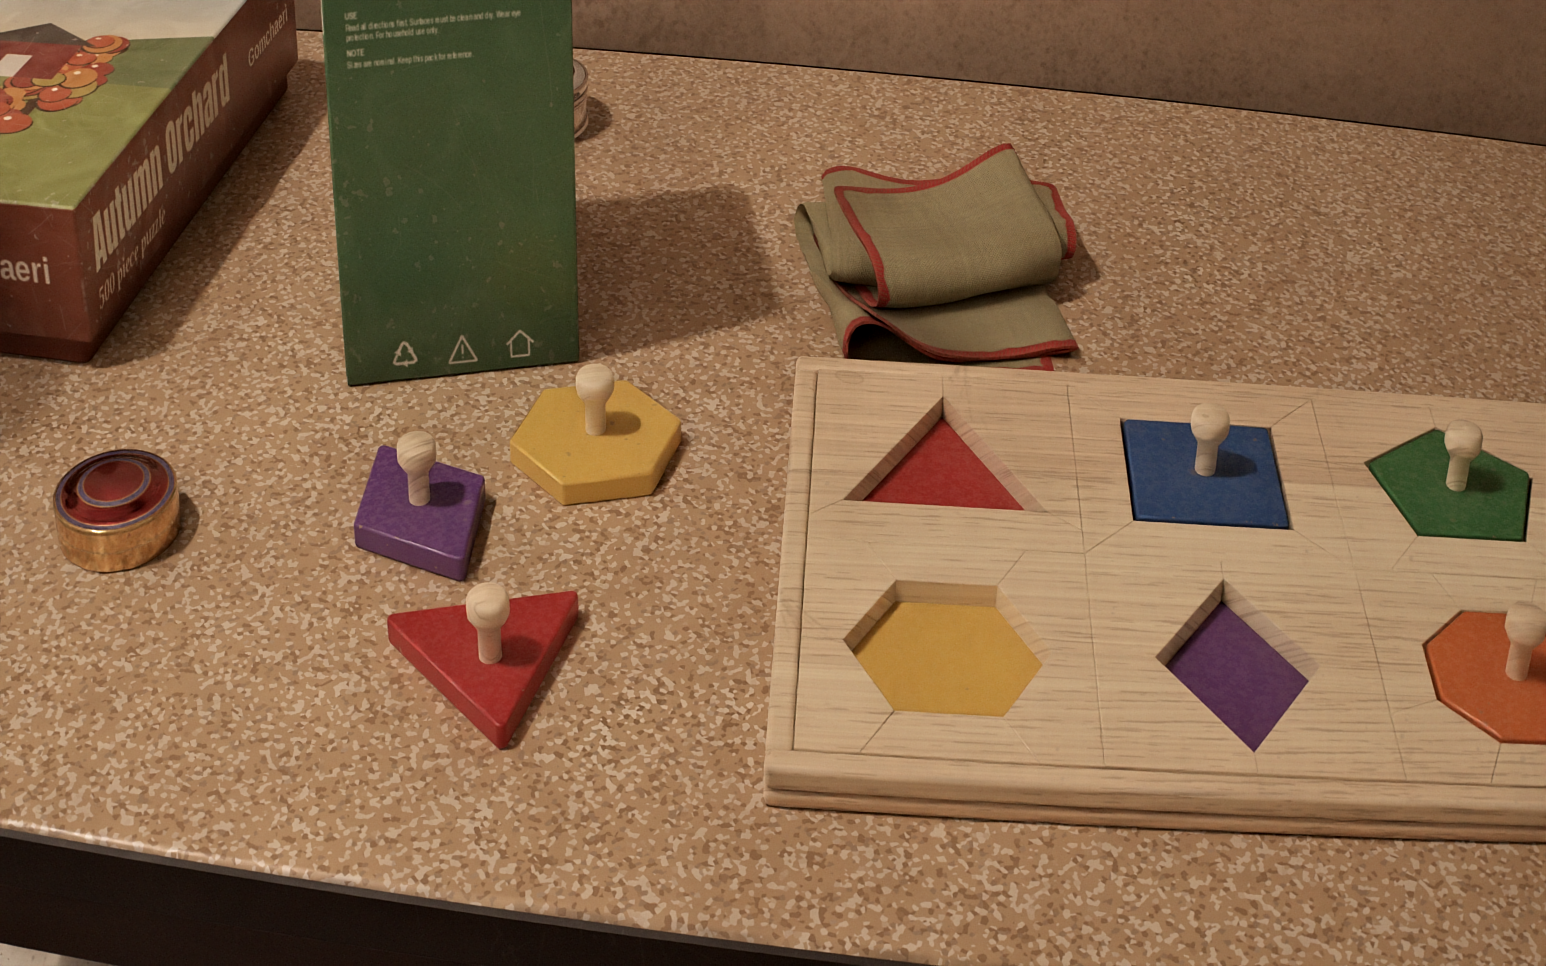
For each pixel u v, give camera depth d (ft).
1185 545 2.165
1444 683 1.993
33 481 2.291
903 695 2.014
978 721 1.952
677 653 2.087
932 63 3.201
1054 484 2.244
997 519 2.194
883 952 1.789
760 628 2.120
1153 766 1.905
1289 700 2.013
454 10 2.277
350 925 1.850
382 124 2.316
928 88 3.085
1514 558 2.153
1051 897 1.837
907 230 2.603
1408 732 1.942
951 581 2.113
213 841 1.869
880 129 2.978
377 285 2.397
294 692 2.030
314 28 3.320
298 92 3.052
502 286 2.430
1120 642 2.041
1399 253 2.740
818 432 2.312
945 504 2.254
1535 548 2.167
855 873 1.858
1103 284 2.657
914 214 2.646
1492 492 2.242
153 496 2.189
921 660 2.054
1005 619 2.107
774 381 2.469
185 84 2.654
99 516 2.159
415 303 2.417
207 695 2.023
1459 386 2.491
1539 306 2.645
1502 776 1.894
